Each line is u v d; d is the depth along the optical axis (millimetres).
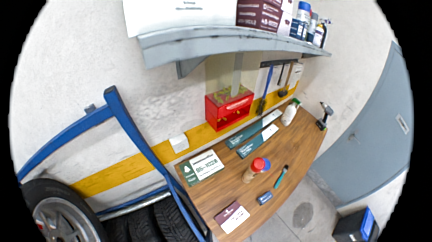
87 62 182
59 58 108
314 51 310
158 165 571
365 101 483
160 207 675
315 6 460
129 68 277
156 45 92
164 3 126
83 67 180
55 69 112
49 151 150
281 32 251
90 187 400
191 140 672
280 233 904
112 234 414
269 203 545
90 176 372
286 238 833
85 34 134
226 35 123
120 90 297
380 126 342
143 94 356
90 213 312
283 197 557
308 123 992
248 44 148
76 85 188
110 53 215
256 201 563
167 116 473
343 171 828
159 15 137
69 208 199
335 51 611
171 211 644
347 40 437
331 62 705
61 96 161
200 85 471
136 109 371
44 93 105
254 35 142
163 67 340
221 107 464
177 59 113
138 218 582
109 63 229
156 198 542
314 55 708
